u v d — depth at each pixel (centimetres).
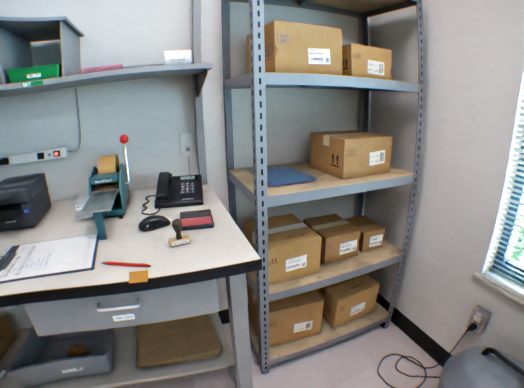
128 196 118.7
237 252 78.2
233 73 135.4
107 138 123.3
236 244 82.6
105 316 67.4
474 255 107.8
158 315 72.6
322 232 141.1
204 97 133.9
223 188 149.1
